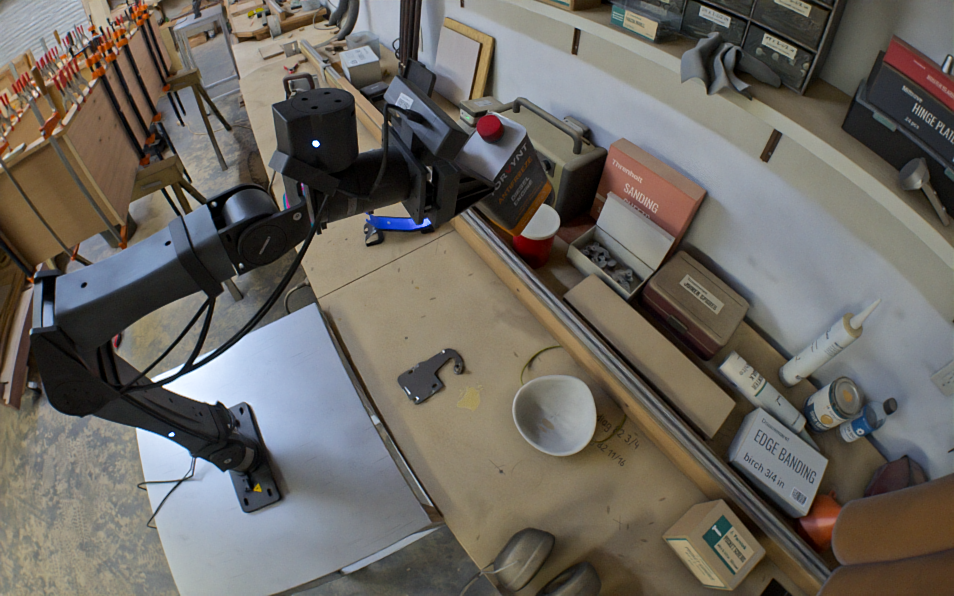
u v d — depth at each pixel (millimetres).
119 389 235
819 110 344
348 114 312
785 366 571
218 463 389
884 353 420
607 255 814
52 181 871
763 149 570
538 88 1042
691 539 344
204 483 438
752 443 459
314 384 596
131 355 1405
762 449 447
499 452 540
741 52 370
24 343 1111
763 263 643
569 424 564
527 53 1015
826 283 523
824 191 487
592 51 825
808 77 351
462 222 839
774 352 622
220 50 4453
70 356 190
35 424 964
